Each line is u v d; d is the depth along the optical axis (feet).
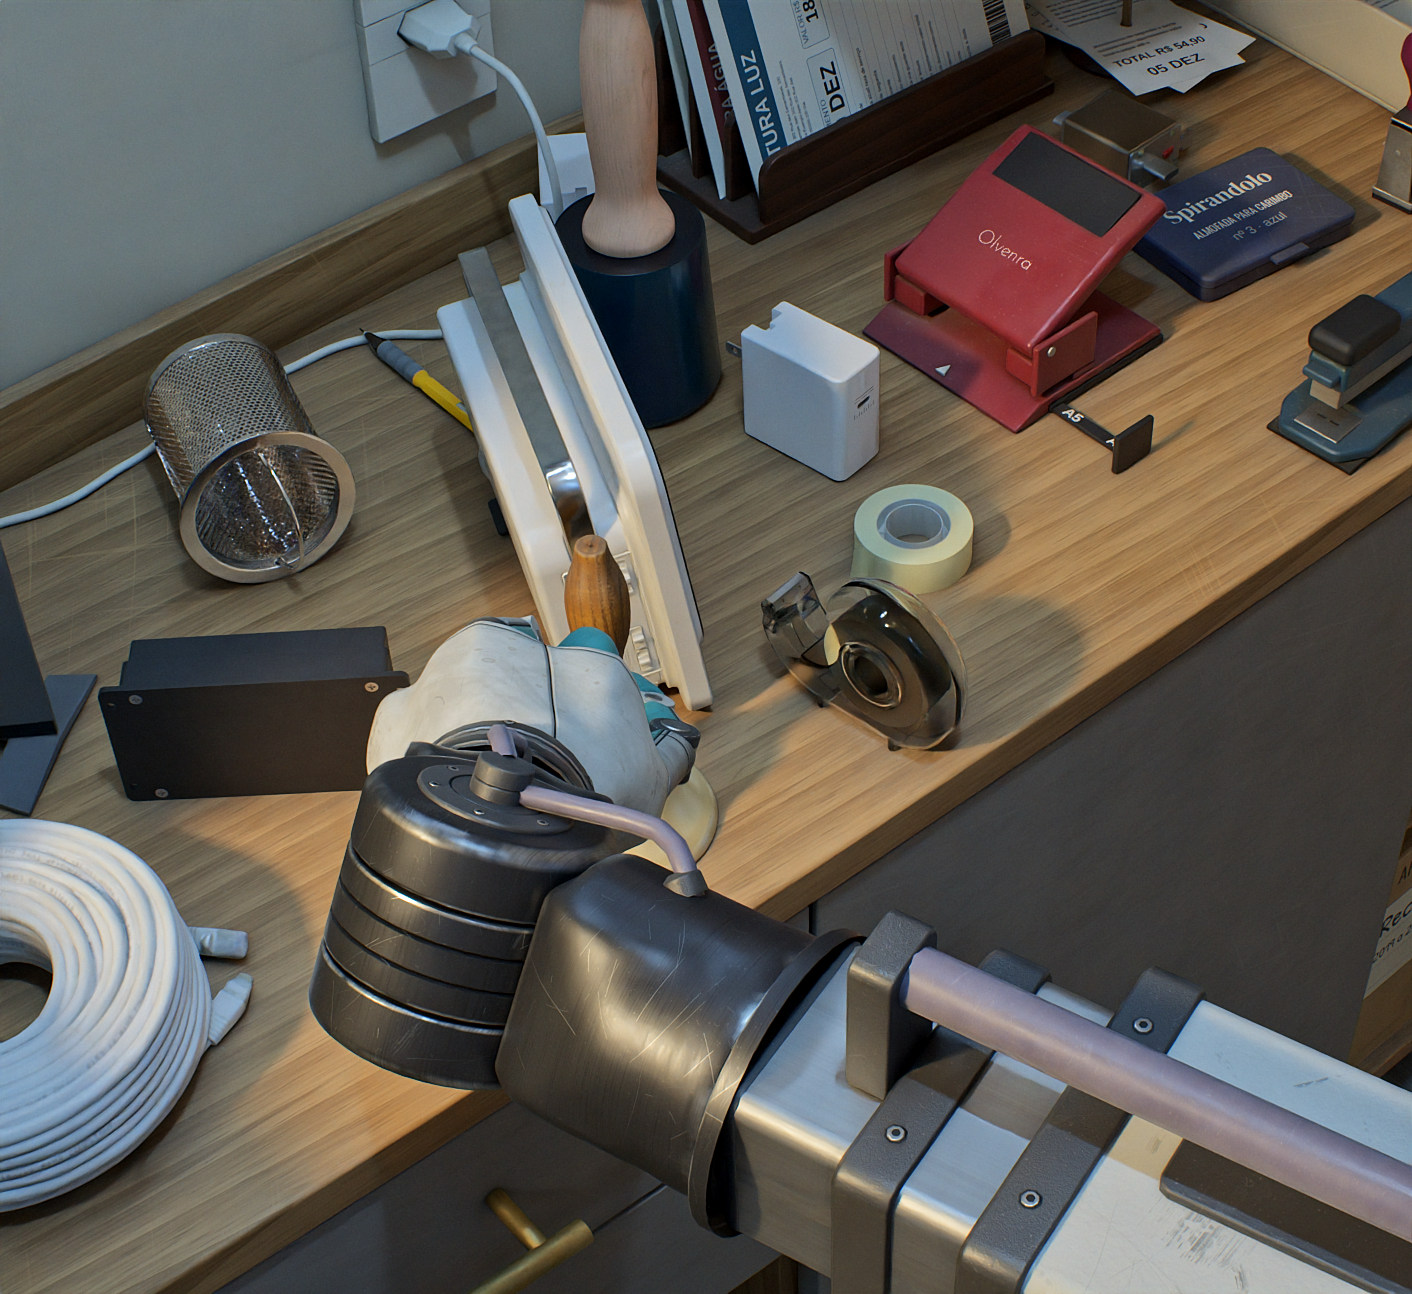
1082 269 4.132
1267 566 3.953
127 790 3.690
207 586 4.019
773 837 3.608
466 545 4.056
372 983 2.168
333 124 4.284
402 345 4.418
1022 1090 1.952
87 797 3.718
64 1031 3.197
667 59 4.577
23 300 4.070
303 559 3.906
